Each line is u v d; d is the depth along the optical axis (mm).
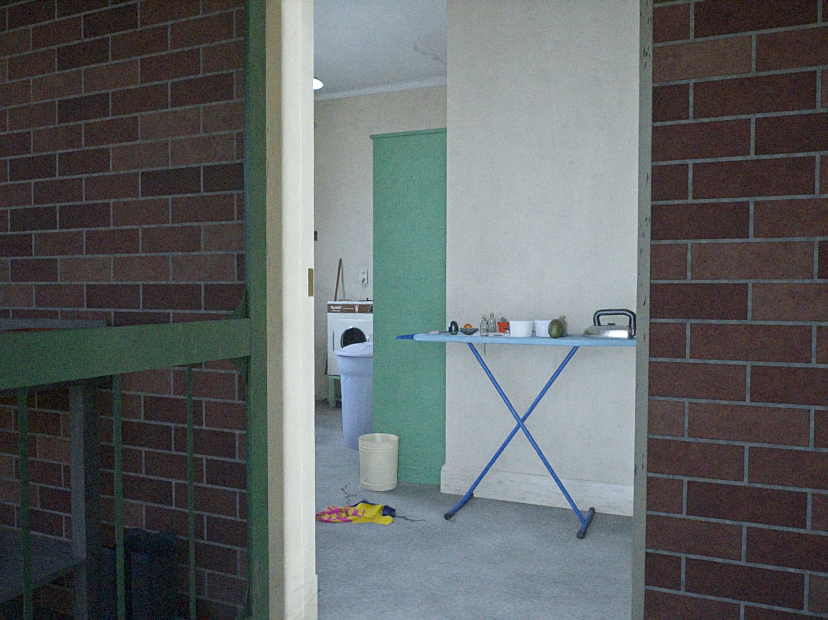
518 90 3378
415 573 2564
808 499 1356
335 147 6715
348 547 2821
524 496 3414
